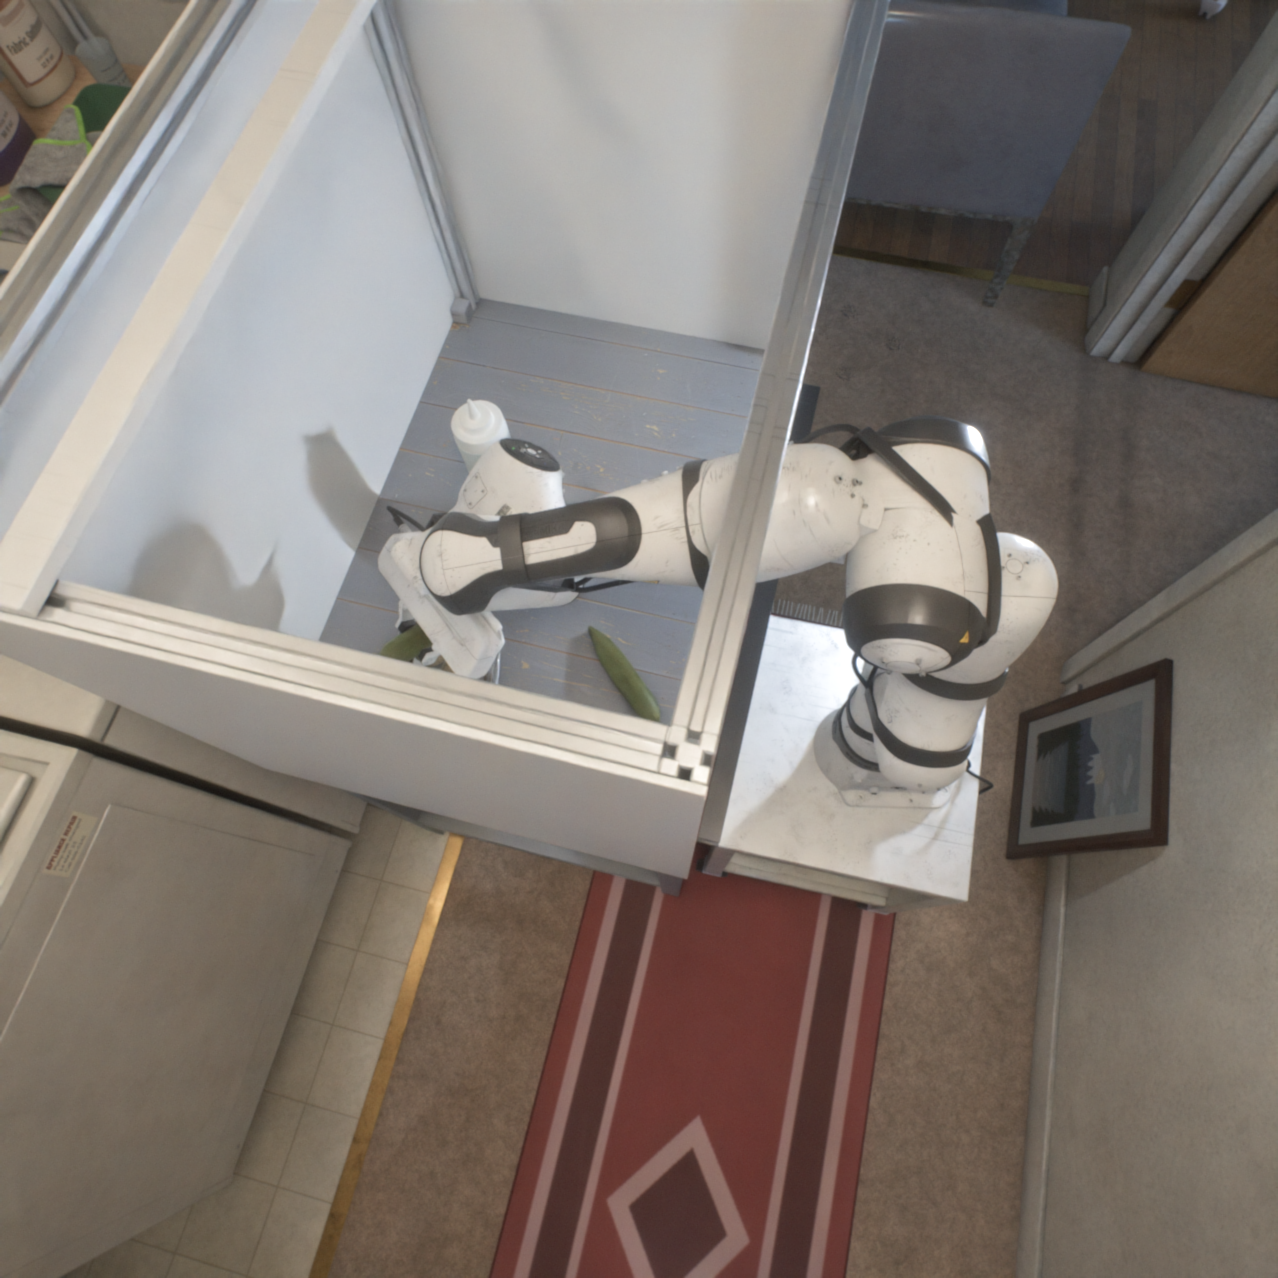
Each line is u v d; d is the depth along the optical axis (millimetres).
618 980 1665
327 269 969
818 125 936
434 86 1012
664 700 1105
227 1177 1518
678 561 659
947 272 2280
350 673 489
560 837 920
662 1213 1522
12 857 878
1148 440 2078
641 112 976
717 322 1272
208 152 749
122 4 1344
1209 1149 1072
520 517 699
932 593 578
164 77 672
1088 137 2448
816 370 2180
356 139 966
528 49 938
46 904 933
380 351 1134
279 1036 1604
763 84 908
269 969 1490
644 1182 1540
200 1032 1306
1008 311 2231
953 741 851
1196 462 2052
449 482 1233
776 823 1217
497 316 1341
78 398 673
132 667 545
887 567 597
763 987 1653
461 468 1241
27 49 1242
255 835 1347
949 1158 1545
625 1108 1584
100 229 632
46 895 930
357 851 1775
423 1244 1520
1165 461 2055
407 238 1135
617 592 1162
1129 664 1580
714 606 490
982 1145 1551
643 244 1164
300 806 1468
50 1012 973
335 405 1054
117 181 630
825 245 585
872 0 685
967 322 2222
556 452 1246
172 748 1084
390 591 1173
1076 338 2194
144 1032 1162
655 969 1671
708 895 1718
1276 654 1155
